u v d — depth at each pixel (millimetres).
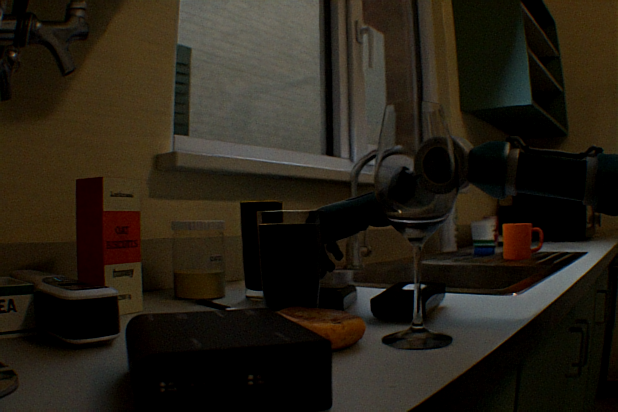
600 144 2434
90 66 770
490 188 557
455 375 368
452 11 2031
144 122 862
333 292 645
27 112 679
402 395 330
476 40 1969
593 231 2308
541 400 814
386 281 1217
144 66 859
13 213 662
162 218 892
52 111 716
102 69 789
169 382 281
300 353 313
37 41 322
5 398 271
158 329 328
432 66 1907
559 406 1000
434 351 443
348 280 792
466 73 2002
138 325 345
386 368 397
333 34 1457
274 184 1132
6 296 440
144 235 860
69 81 739
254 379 301
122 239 620
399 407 307
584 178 507
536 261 1193
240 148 1127
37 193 697
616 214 497
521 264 1171
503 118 2147
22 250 657
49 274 525
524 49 1843
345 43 1469
